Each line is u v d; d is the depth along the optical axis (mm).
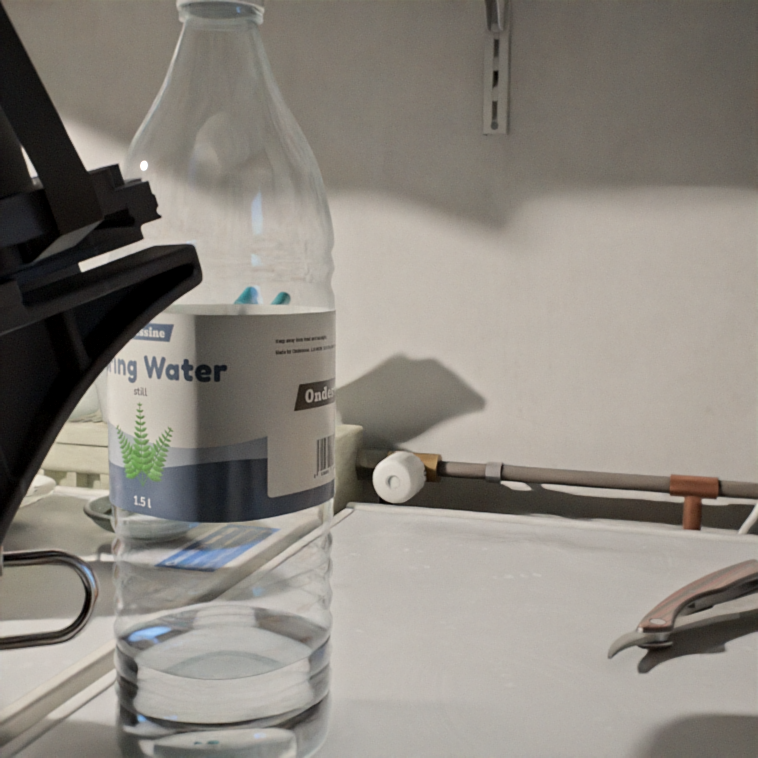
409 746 427
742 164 808
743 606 580
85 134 979
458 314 888
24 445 251
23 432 251
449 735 438
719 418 833
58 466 905
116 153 971
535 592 629
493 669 509
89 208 243
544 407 874
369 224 904
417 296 898
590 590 633
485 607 600
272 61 915
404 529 773
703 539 753
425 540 743
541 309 867
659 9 815
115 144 970
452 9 863
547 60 844
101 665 516
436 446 907
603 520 869
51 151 237
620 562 693
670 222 829
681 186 823
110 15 958
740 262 816
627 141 832
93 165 980
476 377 889
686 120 817
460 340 890
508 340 878
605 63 831
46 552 264
